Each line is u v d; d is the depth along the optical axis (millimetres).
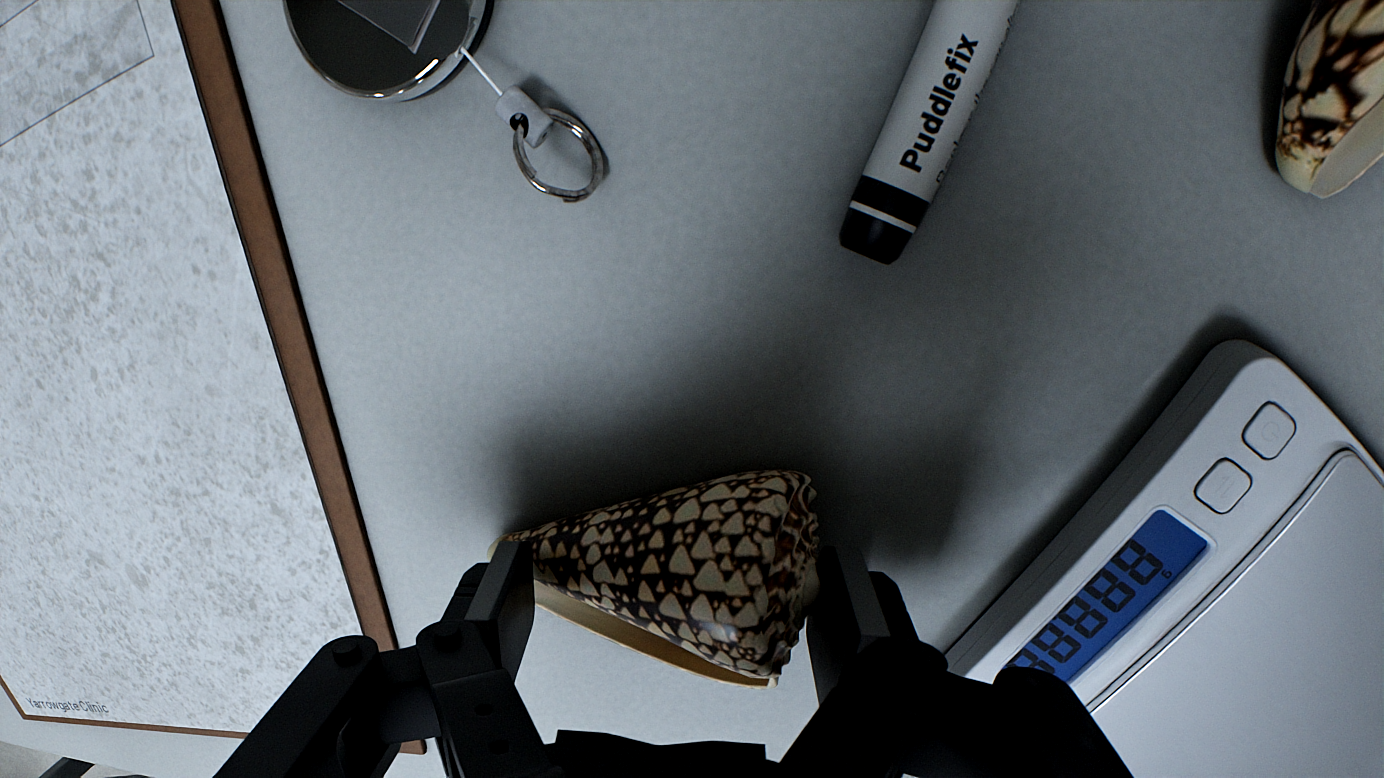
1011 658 134
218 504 203
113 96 138
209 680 257
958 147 98
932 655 107
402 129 129
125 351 180
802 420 136
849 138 104
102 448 205
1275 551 98
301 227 148
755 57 101
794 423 137
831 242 115
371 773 134
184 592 232
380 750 138
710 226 121
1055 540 127
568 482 164
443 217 137
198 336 170
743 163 113
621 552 142
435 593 199
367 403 170
